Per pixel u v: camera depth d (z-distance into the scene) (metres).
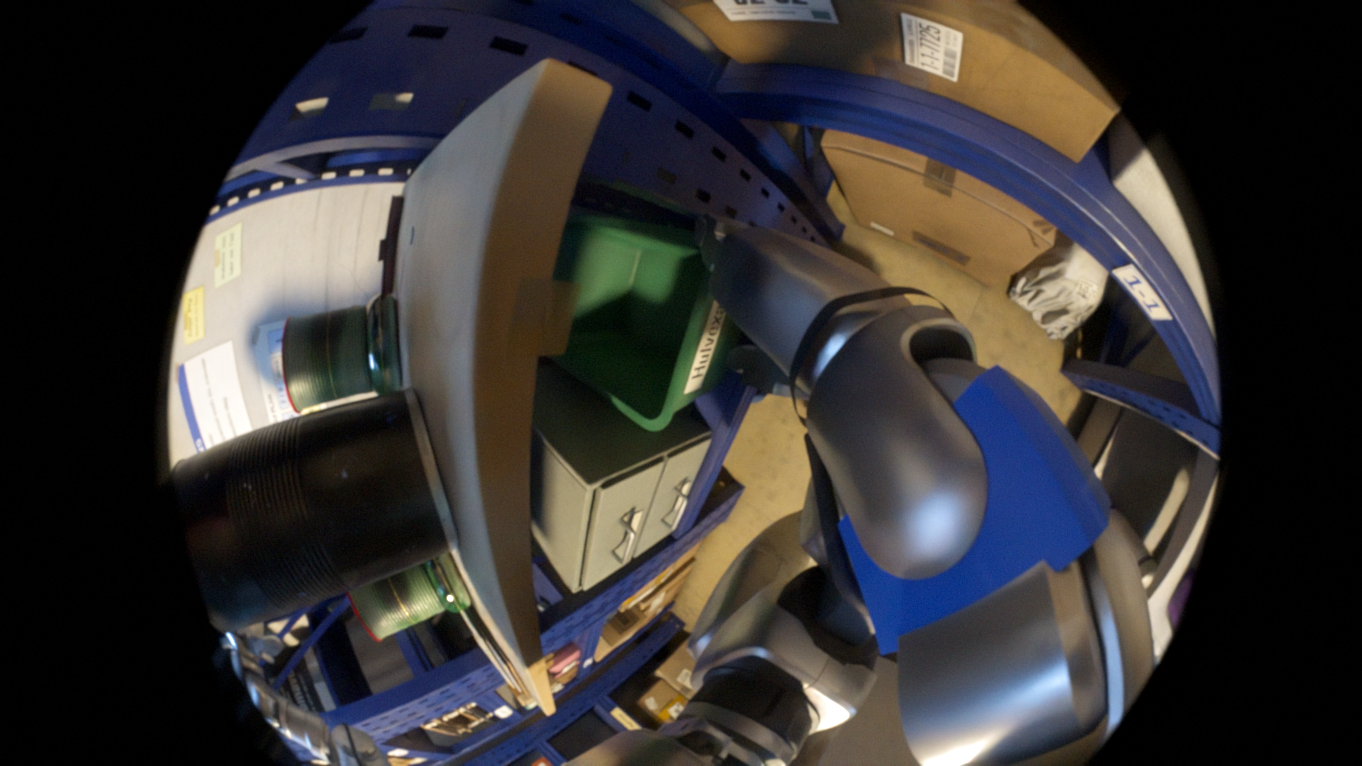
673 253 0.560
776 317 0.094
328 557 0.065
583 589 0.548
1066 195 0.076
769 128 0.312
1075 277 0.249
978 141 0.110
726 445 0.665
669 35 0.144
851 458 0.065
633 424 0.565
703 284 0.368
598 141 0.144
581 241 0.537
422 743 0.308
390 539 0.095
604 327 0.691
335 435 0.081
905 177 0.311
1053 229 0.180
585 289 0.605
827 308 0.075
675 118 0.169
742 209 0.289
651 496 0.551
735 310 0.111
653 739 0.097
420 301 0.093
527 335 0.063
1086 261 0.207
